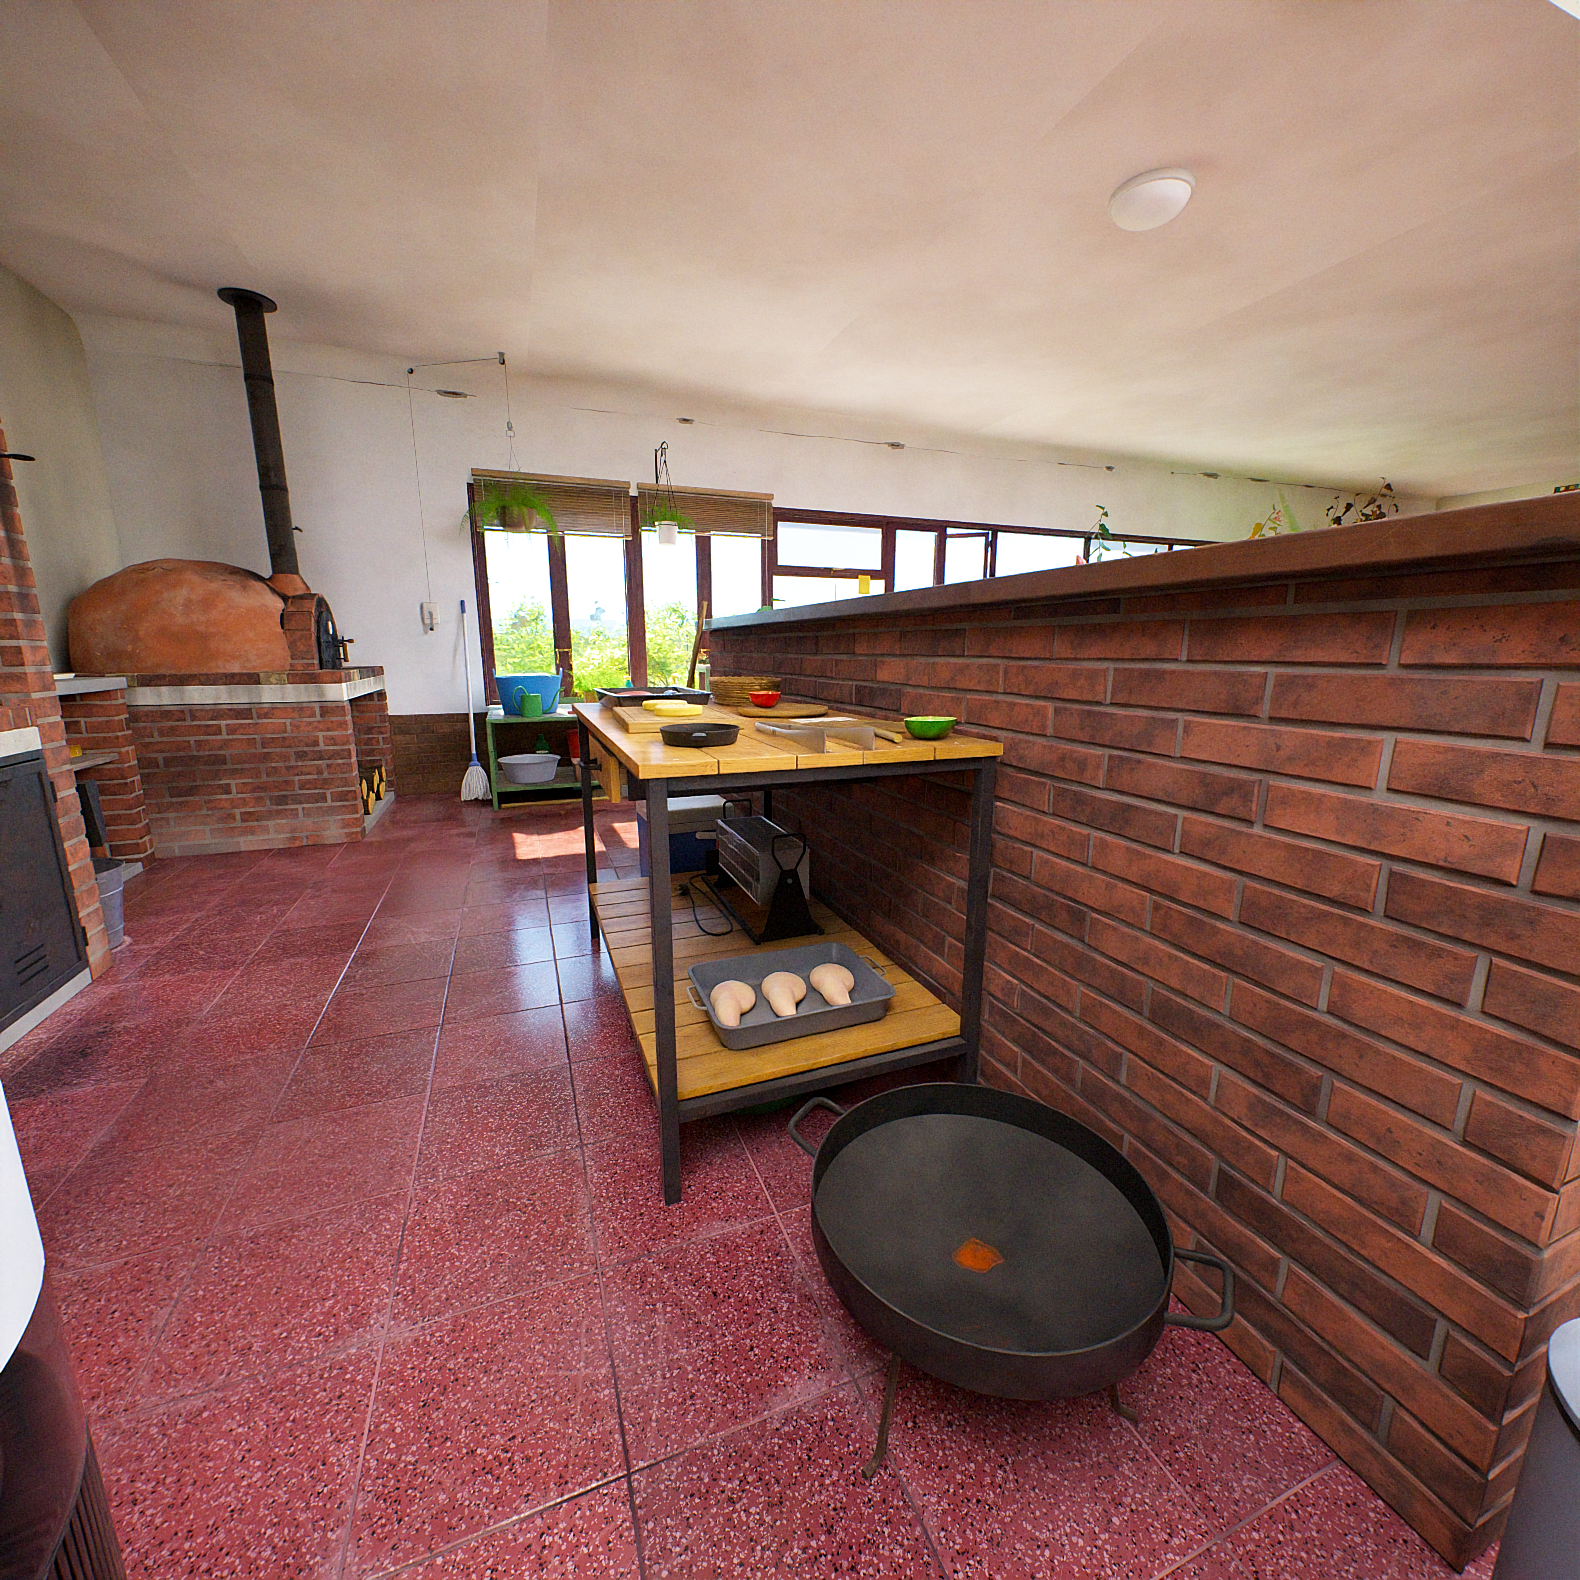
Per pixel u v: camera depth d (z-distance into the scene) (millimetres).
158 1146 1387
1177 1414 902
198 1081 1594
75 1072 1627
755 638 2655
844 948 1688
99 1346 989
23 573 1901
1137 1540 775
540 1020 1857
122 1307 1047
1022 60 2070
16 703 1893
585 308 3582
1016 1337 805
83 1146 1386
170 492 3992
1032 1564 754
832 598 5713
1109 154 2463
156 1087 1572
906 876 1724
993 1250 941
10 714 1820
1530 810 647
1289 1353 899
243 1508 803
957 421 5357
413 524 4453
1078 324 3754
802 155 2469
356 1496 815
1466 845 692
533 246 3030
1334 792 806
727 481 5119
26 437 3238
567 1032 1798
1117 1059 1133
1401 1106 767
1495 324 3750
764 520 5221
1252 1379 946
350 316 3670
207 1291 1074
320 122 2316
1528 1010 658
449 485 4485
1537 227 2887
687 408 4901
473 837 3652
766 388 4681
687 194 2682
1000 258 3120
